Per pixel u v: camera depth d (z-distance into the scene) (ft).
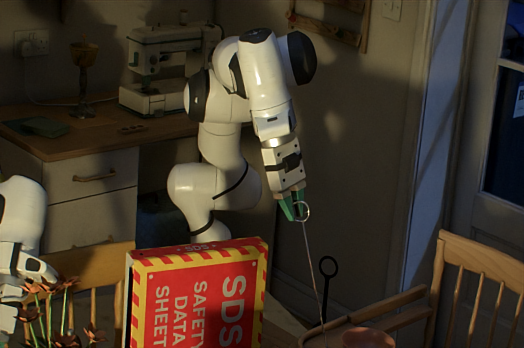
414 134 12.534
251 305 7.564
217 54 7.791
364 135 13.162
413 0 12.315
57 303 9.450
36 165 11.434
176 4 14.283
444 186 13.146
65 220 11.694
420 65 12.303
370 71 12.940
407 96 12.584
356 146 13.284
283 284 14.545
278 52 6.770
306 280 14.291
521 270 8.313
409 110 12.503
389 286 13.136
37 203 6.869
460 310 13.471
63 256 7.917
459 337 13.547
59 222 11.641
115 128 12.336
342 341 7.654
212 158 8.837
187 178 9.033
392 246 13.003
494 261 8.523
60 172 11.477
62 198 11.586
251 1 14.266
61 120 12.376
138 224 13.650
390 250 13.038
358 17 12.952
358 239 13.493
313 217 14.019
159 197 14.453
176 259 7.150
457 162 13.148
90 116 12.567
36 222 6.845
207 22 13.429
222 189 9.052
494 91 12.672
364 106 13.092
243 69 6.773
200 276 7.283
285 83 6.835
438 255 8.792
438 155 12.869
